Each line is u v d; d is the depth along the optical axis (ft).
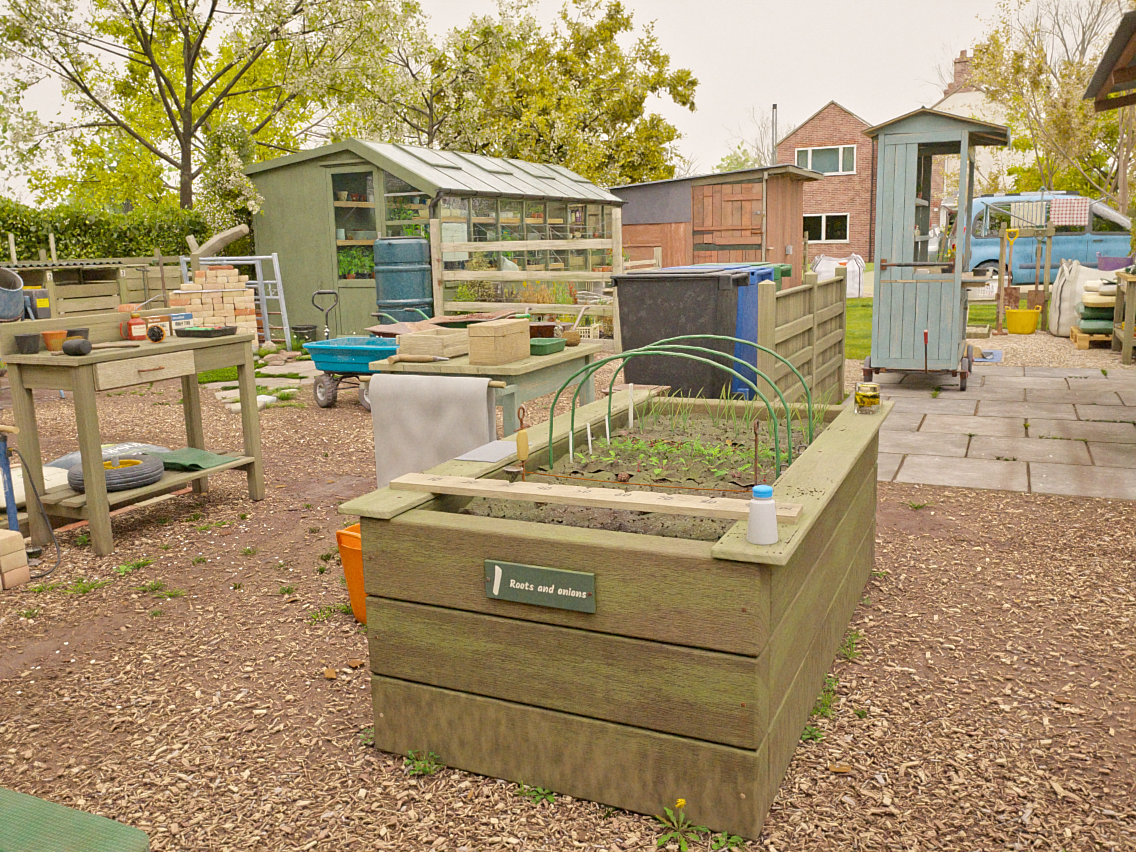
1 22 44.391
